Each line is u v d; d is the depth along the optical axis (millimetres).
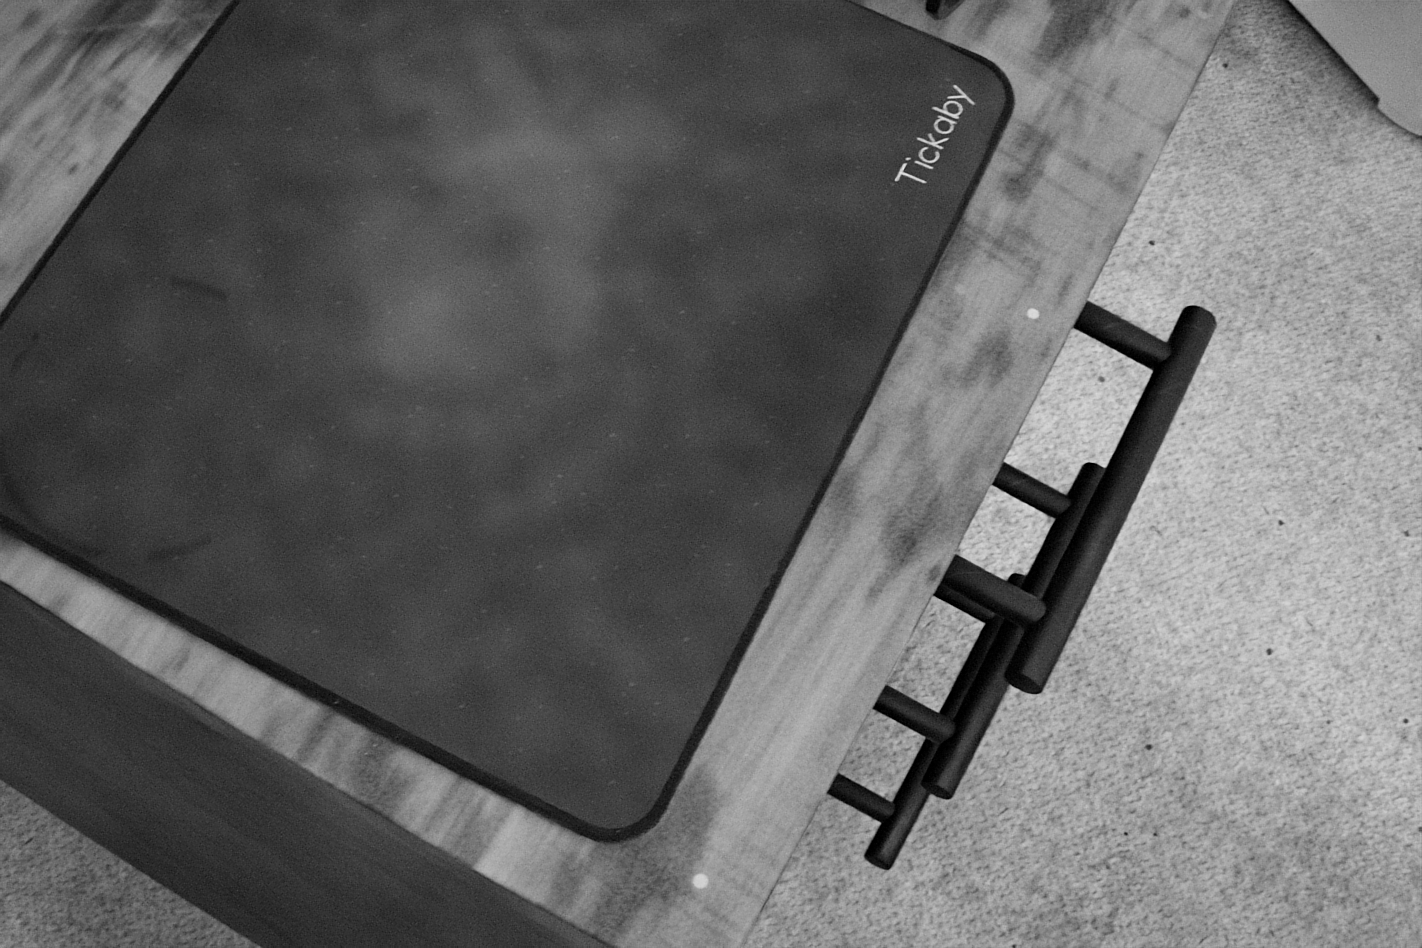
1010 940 998
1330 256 1193
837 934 991
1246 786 1045
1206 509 1111
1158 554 1097
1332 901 1022
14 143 469
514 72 487
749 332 463
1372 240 1202
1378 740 1063
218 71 479
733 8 502
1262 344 1161
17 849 964
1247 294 1175
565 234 469
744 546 441
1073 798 1033
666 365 457
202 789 551
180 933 956
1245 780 1046
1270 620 1087
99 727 561
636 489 444
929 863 1011
